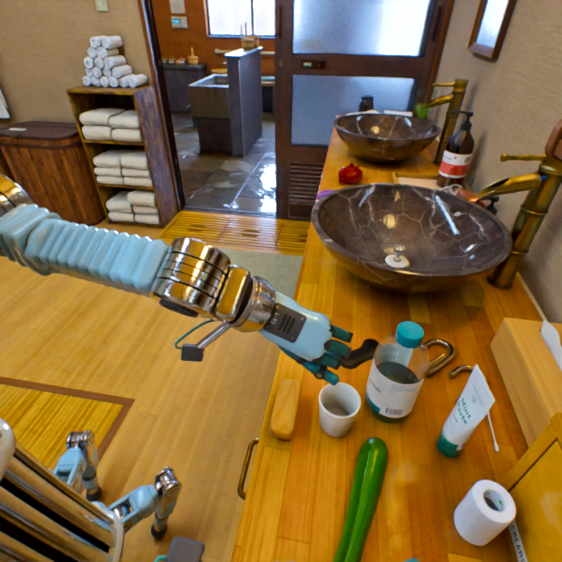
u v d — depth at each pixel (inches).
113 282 15.49
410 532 17.28
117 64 82.85
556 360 22.08
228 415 55.10
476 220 33.14
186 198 117.54
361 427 21.64
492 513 15.34
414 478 19.28
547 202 27.39
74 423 53.75
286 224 103.76
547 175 26.37
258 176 133.19
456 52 64.08
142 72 87.45
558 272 28.25
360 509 16.91
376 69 79.60
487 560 16.44
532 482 15.45
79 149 92.42
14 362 62.88
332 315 29.53
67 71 90.35
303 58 80.73
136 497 36.57
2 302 75.63
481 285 32.88
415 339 18.31
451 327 28.50
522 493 16.08
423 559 16.44
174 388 58.92
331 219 34.53
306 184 98.86
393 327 28.46
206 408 56.03
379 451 18.90
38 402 56.59
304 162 95.02
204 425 53.73
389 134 62.75
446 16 71.05
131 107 92.44
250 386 59.39
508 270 31.38
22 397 57.25
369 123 63.32
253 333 69.06
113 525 32.88
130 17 80.87
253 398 57.56
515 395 22.68
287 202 102.76
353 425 21.74
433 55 76.26
